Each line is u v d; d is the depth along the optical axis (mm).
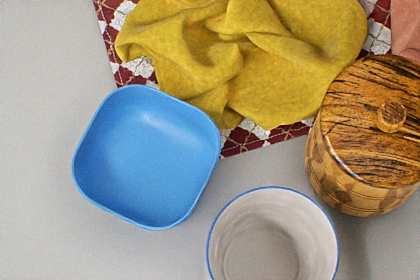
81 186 887
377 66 793
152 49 915
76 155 882
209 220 915
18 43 959
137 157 920
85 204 921
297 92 921
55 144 935
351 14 936
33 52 957
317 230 831
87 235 914
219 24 935
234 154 927
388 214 914
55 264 908
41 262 909
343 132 783
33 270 907
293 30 945
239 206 821
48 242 913
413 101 788
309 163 884
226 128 918
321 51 925
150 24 947
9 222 918
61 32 961
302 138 932
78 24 963
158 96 900
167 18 918
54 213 919
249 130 931
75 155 880
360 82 790
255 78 938
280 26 935
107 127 916
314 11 955
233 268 898
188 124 916
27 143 935
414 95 789
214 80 905
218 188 922
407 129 784
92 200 871
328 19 950
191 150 919
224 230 847
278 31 932
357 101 788
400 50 932
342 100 788
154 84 942
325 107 787
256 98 926
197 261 907
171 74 936
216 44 943
